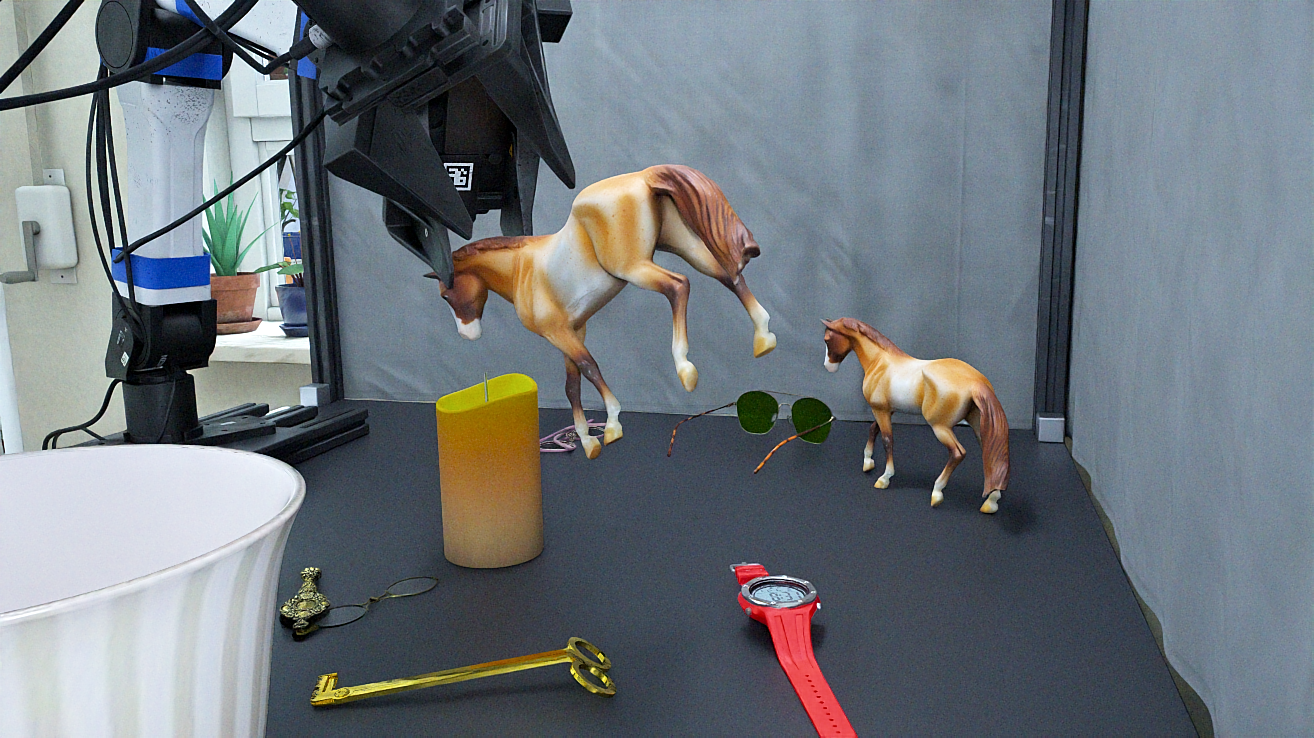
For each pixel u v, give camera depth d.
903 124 1.118
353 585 0.710
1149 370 0.653
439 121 0.641
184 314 0.930
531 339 1.290
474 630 0.633
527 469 0.741
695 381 0.522
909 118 1.114
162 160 0.870
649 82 1.189
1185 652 0.552
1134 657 0.581
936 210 1.125
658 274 0.522
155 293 0.894
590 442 0.609
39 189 1.790
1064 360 1.080
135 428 0.939
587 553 0.765
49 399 1.929
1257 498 0.428
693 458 1.033
